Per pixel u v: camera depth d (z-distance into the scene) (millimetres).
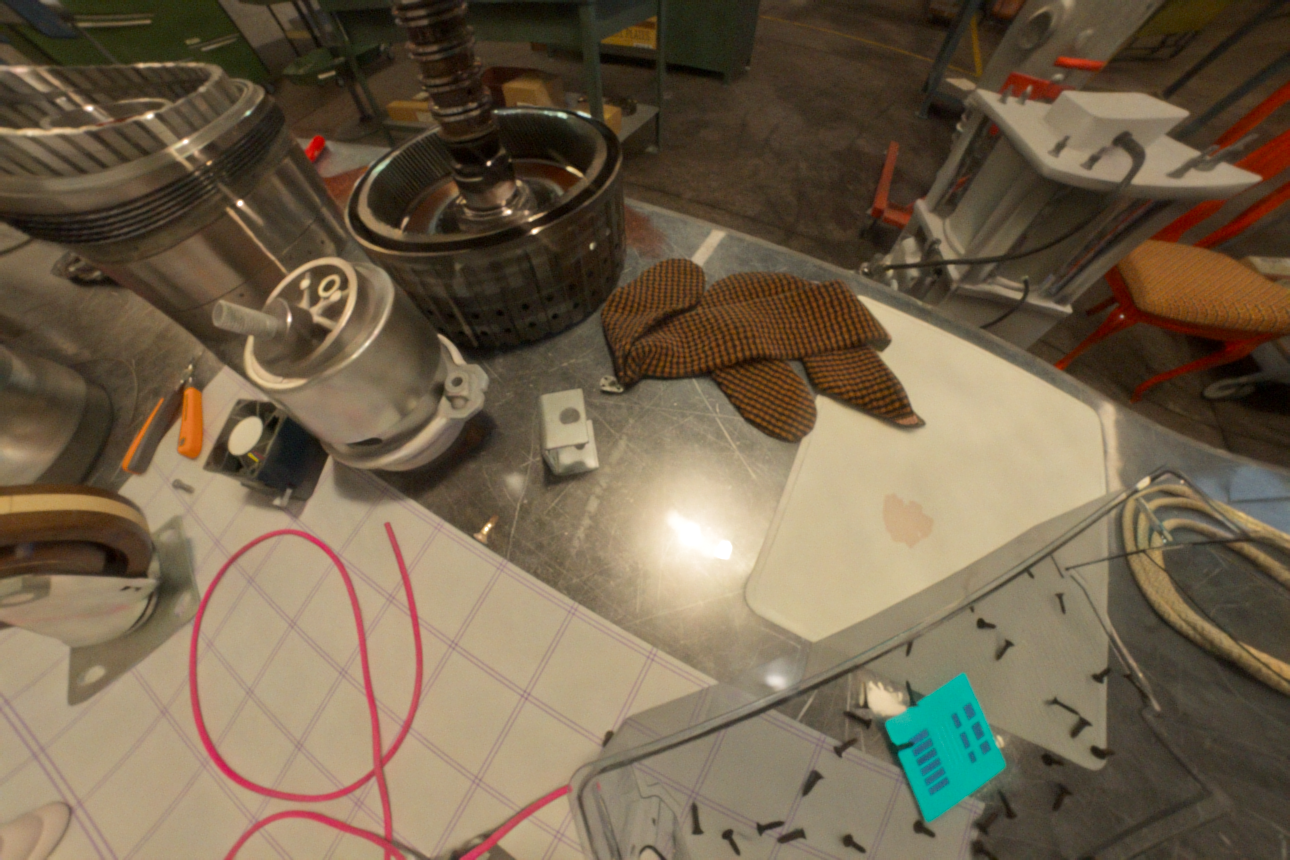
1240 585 220
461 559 249
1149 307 990
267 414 257
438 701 213
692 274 350
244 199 273
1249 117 914
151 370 336
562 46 2717
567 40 1255
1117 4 900
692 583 241
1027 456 269
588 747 203
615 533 256
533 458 280
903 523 251
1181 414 1292
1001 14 3792
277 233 312
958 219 948
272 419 240
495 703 213
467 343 316
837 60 2933
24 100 252
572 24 1193
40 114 256
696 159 2028
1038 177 634
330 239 373
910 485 263
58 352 357
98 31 2303
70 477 269
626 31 2455
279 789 186
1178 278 986
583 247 274
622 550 251
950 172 929
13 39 2255
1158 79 3077
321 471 276
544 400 246
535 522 260
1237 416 1282
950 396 294
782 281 328
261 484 239
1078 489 256
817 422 286
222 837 174
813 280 353
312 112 2782
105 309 390
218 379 323
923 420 276
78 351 357
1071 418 284
